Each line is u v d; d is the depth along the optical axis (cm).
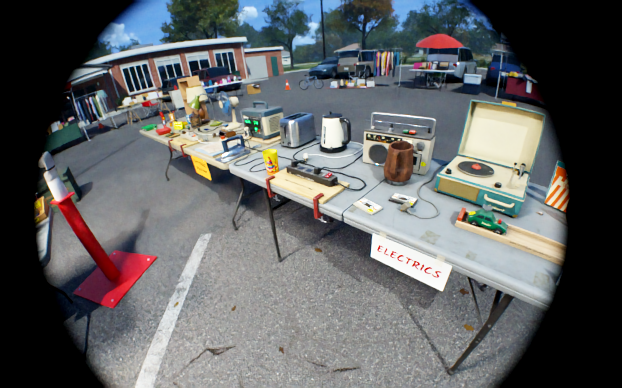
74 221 138.0
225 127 227.3
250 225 215.9
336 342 120.1
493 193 80.1
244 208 242.1
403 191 101.3
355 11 2920.0
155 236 214.6
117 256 191.9
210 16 2472.5
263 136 180.2
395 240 79.9
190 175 332.6
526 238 68.0
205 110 287.0
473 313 122.6
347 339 120.8
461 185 88.0
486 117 96.6
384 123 471.0
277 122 181.0
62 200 127.2
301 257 175.4
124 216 252.5
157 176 344.6
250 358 116.4
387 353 112.0
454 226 78.6
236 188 282.8
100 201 293.9
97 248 154.9
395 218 85.8
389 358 109.8
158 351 120.9
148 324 135.9
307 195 103.1
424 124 446.7
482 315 120.5
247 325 132.8
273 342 123.1
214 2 2495.2
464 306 127.3
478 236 73.1
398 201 93.0
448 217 83.1
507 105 85.6
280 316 136.2
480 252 67.2
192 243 201.2
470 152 106.2
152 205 267.6
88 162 477.8
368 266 162.0
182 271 173.6
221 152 165.3
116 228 232.7
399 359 108.6
